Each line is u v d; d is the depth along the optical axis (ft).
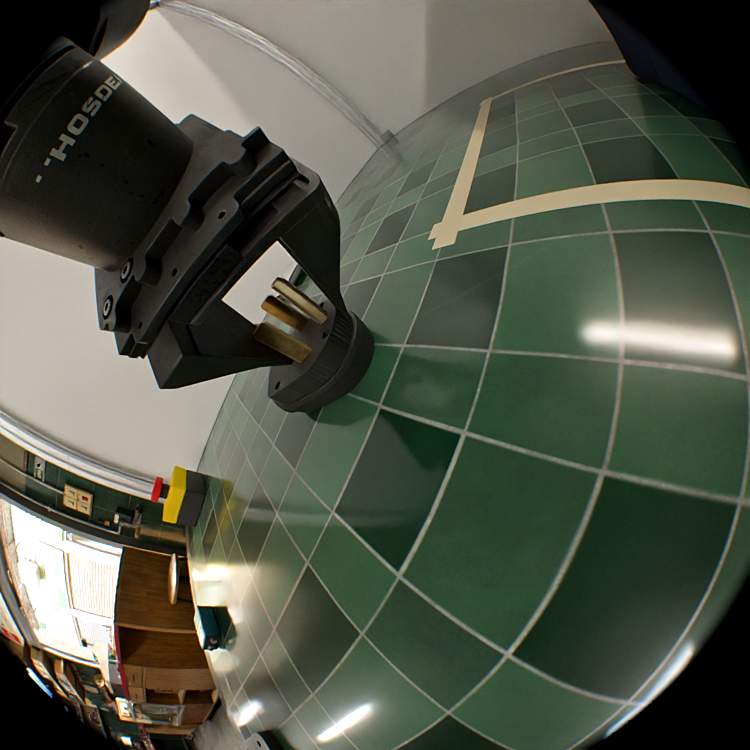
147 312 0.175
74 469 0.779
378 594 0.250
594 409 0.179
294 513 0.454
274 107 1.250
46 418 0.723
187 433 1.294
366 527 0.321
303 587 0.339
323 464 0.458
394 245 0.643
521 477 0.211
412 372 0.397
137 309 0.181
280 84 1.207
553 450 0.197
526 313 0.282
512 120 0.477
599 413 0.174
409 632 0.193
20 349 0.591
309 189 0.180
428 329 0.411
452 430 0.299
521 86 0.525
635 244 0.173
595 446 0.166
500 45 0.590
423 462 0.309
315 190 0.180
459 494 0.253
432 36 0.718
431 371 0.368
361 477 0.375
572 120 0.287
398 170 0.998
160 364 0.246
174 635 2.715
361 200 1.181
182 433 1.274
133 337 0.188
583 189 0.250
